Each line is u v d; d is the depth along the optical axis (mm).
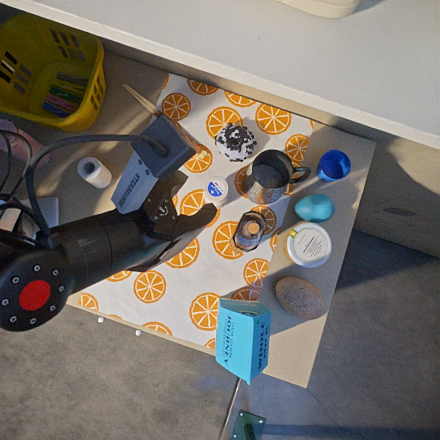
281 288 658
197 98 760
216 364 1513
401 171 874
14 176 723
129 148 739
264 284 705
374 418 1499
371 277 1591
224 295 698
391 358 1539
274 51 280
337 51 282
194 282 700
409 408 1509
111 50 773
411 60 283
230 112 758
